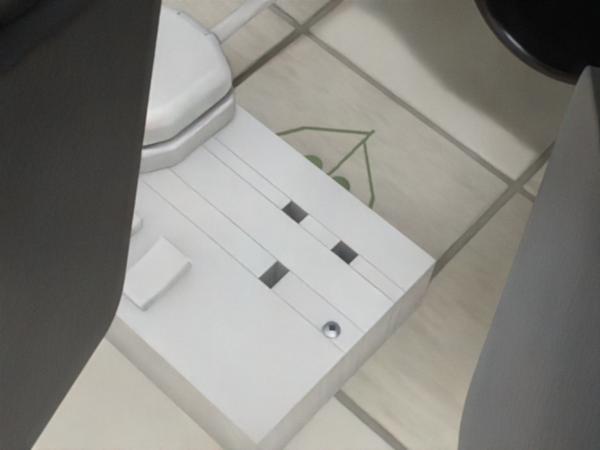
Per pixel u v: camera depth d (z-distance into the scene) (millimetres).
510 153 404
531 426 51
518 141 407
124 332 330
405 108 414
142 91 71
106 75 62
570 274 52
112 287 78
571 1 378
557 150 67
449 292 370
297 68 419
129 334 327
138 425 339
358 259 338
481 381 73
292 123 405
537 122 412
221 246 338
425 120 411
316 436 340
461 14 440
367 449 339
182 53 343
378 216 347
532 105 417
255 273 333
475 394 74
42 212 57
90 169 64
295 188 351
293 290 331
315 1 439
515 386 59
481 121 411
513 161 402
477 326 364
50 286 62
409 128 407
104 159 66
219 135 361
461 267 376
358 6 439
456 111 413
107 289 76
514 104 416
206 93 340
